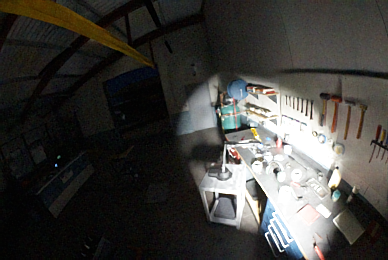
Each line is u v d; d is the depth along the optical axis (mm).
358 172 503
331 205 632
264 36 1488
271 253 936
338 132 749
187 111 5593
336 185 717
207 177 1582
